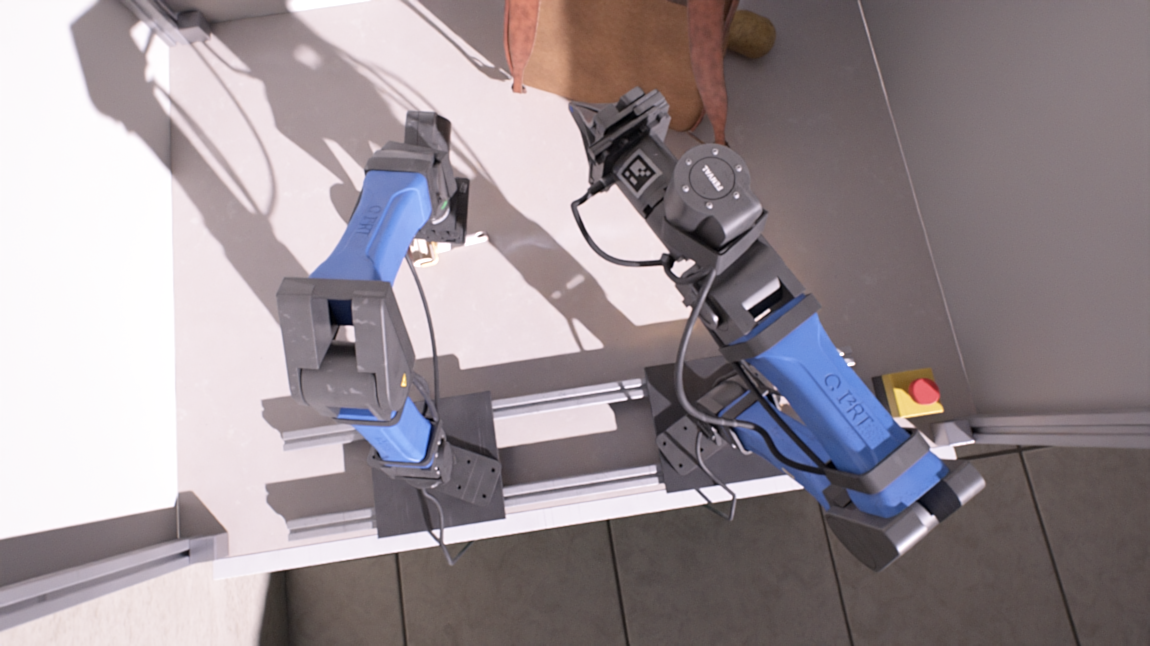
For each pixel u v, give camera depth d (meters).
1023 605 1.547
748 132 1.000
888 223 0.965
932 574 1.564
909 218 0.966
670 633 1.544
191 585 1.214
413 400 0.918
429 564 1.585
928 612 1.546
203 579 1.254
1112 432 0.648
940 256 0.932
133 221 0.888
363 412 0.543
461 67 1.032
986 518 1.591
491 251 0.964
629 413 0.910
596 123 0.477
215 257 0.969
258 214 0.983
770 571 1.571
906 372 0.863
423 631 1.553
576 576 1.575
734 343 0.492
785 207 0.973
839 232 0.963
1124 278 0.639
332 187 0.990
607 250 0.962
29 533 0.648
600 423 0.907
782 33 1.036
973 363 0.894
